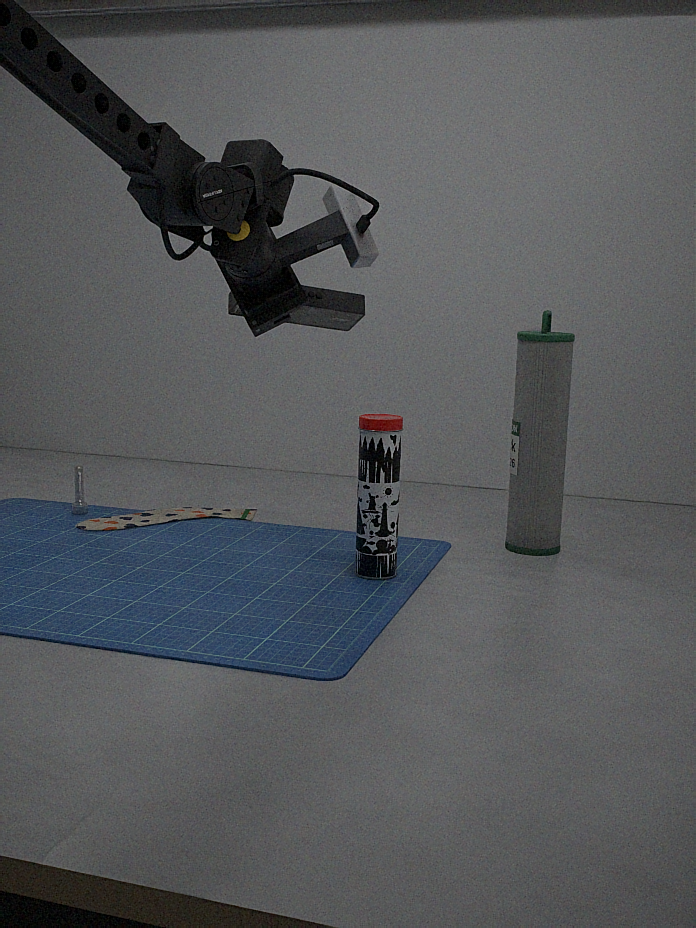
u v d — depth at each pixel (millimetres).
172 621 907
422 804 611
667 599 1023
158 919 522
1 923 565
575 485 1502
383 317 1543
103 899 530
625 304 1440
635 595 1033
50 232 1678
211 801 607
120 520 1256
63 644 852
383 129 1496
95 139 875
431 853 559
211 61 1553
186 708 735
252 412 1629
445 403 1537
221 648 846
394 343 1544
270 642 863
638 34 1378
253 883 527
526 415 1149
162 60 1575
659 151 1395
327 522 1298
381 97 1489
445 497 1467
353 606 963
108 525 1229
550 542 1172
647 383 1449
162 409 1673
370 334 1553
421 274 1515
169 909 520
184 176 936
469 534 1259
